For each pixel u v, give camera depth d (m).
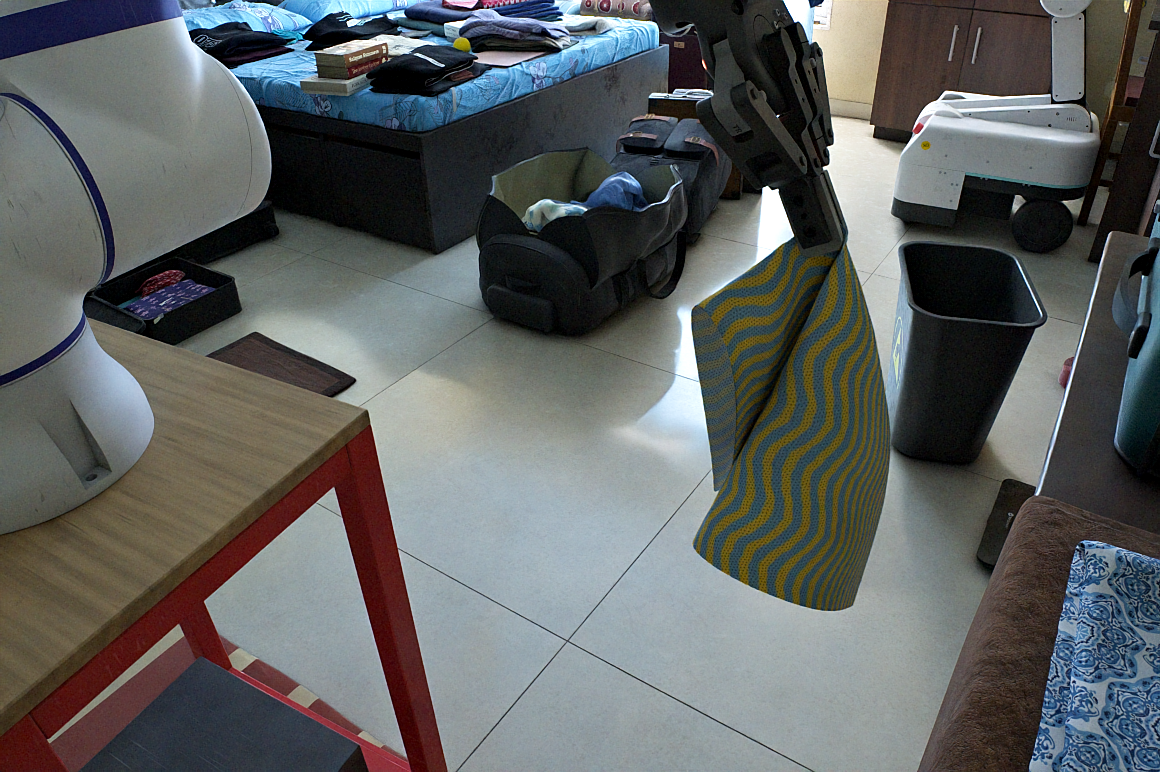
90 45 0.560
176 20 0.616
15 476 0.560
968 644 0.579
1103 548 0.526
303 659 1.368
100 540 0.566
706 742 1.220
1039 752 0.423
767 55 0.356
